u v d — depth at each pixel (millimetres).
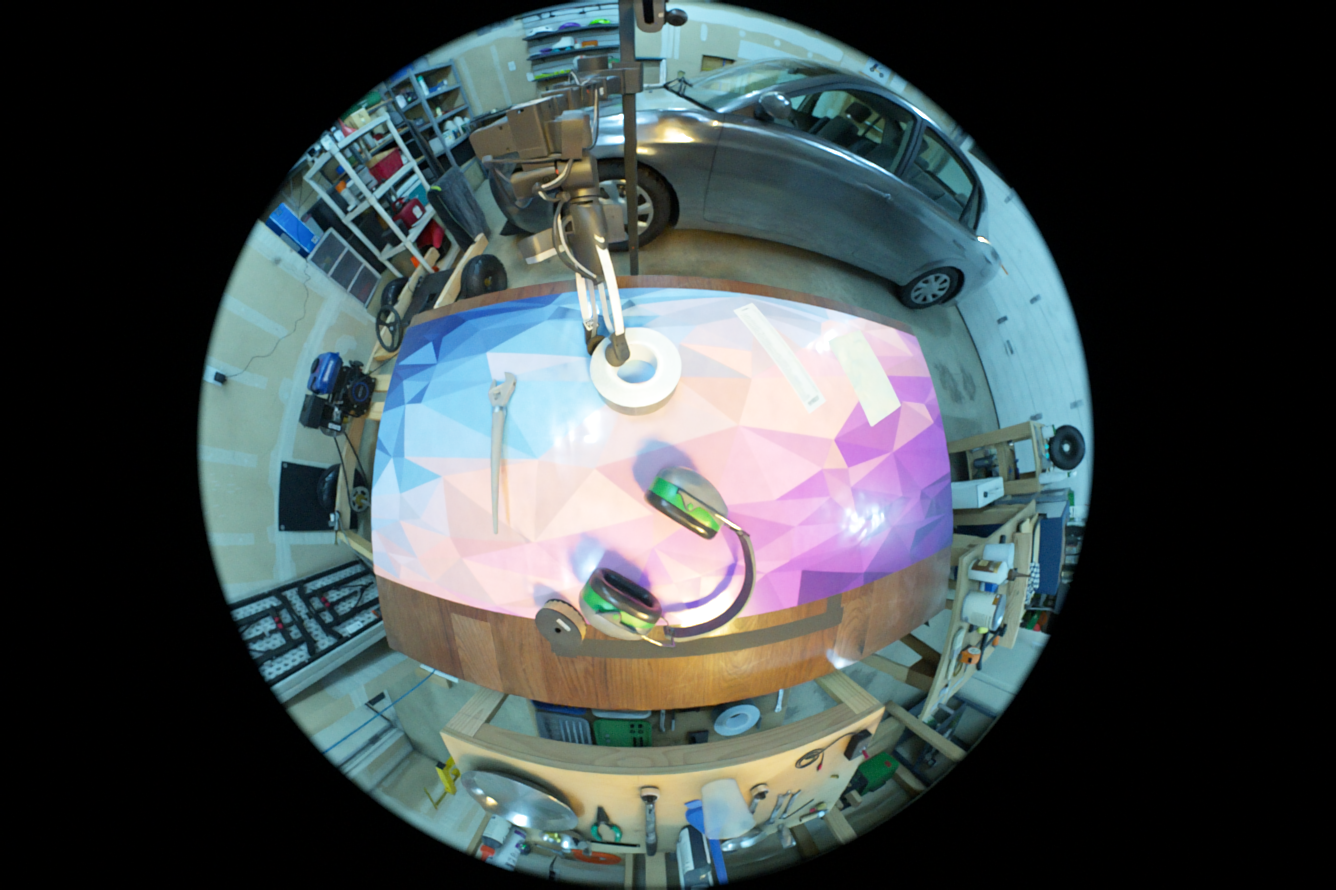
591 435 396
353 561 862
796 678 309
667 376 367
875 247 978
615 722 458
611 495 378
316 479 741
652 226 1179
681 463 388
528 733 804
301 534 582
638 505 376
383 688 477
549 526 367
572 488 379
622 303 447
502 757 178
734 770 180
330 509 763
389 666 586
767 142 582
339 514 751
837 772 152
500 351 427
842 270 1448
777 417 405
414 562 344
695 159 734
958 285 927
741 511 374
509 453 389
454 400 407
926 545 352
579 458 389
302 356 598
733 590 349
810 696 859
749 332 438
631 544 364
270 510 402
